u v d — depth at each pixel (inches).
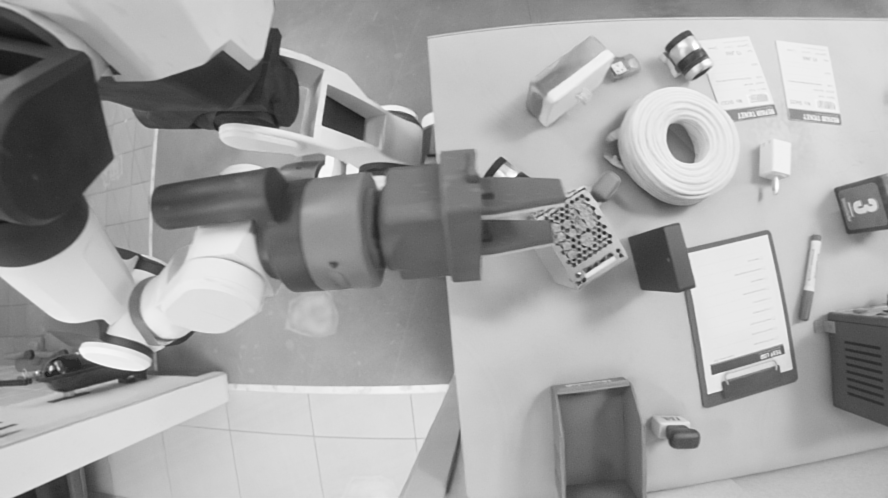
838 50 18.55
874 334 14.22
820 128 18.37
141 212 62.63
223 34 10.97
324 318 56.47
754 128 18.87
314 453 54.88
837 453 16.67
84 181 8.36
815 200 18.10
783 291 17.83
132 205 63.09
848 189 16.90
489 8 58.03
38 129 6.31
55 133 6.87
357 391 54.90
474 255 10.40
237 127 20.09
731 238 18.45
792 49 18.84
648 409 18.33
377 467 53.63
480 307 19.81
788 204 18.29
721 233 18.66
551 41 20.64
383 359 54.95
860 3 50.72
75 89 7.18
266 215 8.78
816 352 17.39
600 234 16.13
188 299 9.10
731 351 17.90
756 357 17.69
